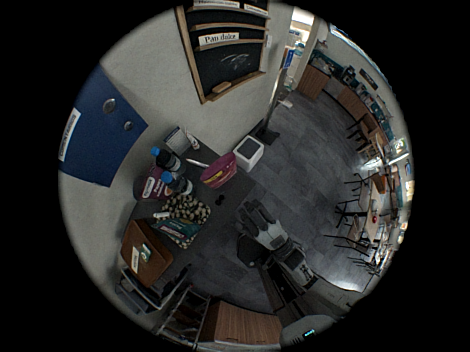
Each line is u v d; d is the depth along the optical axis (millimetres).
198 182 477
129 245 311
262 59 470
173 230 268
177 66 214
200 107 489
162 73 195
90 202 135
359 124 1141
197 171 490
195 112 487
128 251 298
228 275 1036
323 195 1299
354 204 1222
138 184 386
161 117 340
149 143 367
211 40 166
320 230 1163
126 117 134
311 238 1142
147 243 329
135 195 354
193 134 601
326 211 1233
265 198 1307
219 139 924
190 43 145
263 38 261
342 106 1957
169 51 135
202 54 226
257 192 1327
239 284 989
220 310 600
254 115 1190
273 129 1569
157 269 294
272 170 1399
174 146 449
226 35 167
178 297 768
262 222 201
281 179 1367
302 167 1410
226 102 627
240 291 947
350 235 708
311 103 1838
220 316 486
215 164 287
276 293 350
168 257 335
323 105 1873
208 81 376
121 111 112
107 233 248
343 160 1457
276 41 329
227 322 400
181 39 113
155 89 225
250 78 480
